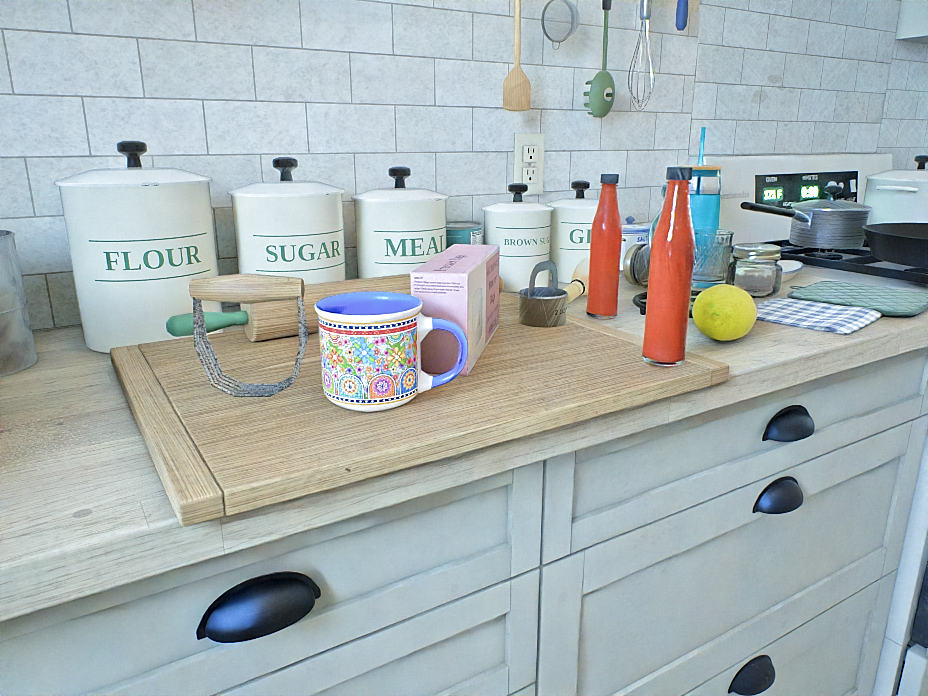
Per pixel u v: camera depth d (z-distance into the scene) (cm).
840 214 141.3
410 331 59.6
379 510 61.9
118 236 79.5
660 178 149.7
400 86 113.4
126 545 46.2
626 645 88.4
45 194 91.1
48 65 87.9
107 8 89.7
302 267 92.2
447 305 68.4
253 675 59.2
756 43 155.3
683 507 86.2
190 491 47.2
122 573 46.5
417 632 67.9
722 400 77.5
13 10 84.7
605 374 70.7
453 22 115.6
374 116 112.3
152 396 64.7
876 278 136.6
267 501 49.1
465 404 62.7
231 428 57.5
